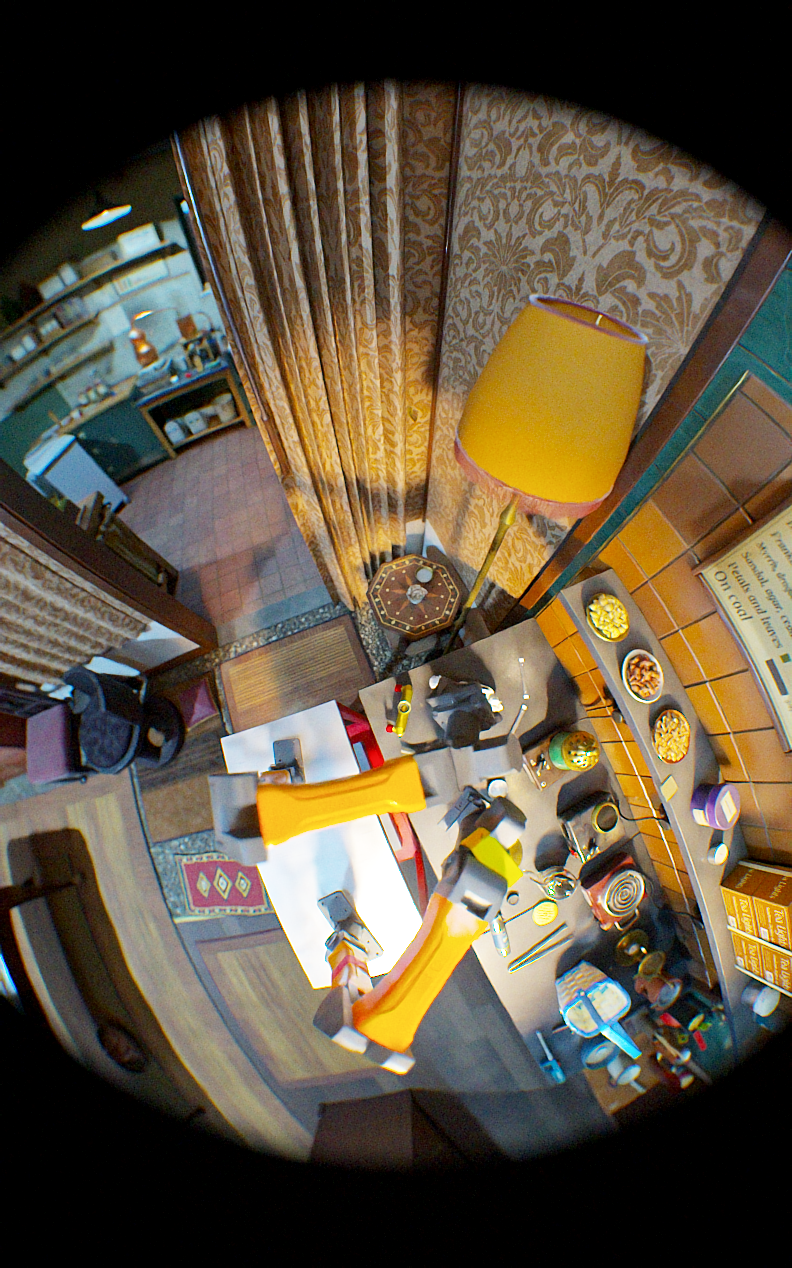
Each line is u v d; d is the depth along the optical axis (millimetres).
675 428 282
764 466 191
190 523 2083
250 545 1991
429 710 729
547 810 634
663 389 274
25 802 1114
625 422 259
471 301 486
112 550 1117
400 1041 149
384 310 502
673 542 355
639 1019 335
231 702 1562
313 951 465
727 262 103
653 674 388
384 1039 148
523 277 342
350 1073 688
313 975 437
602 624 428
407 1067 127
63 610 798
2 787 1096
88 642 1010
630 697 401
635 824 608
